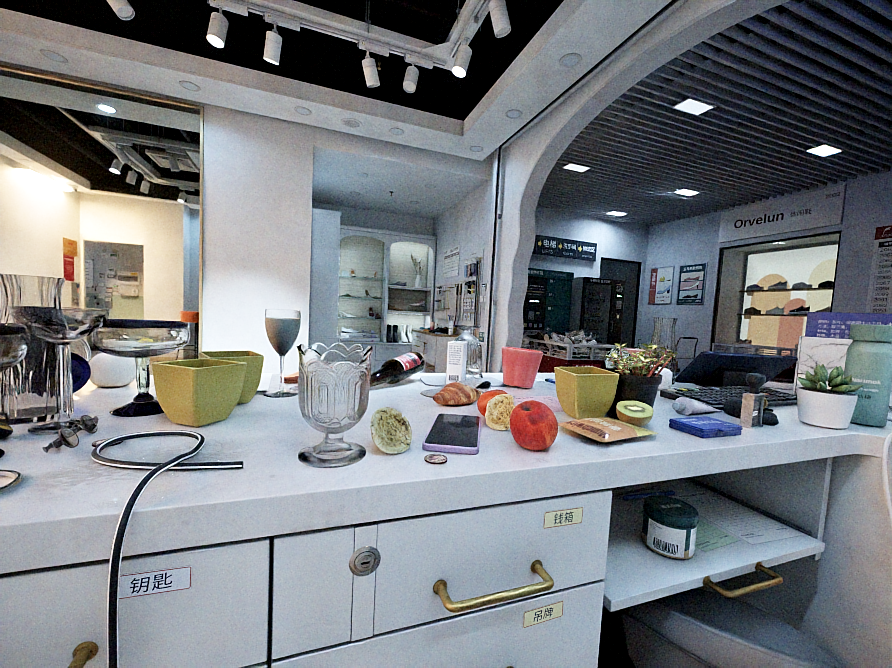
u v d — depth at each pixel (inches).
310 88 120.03
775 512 31.98
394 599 16.38
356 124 133.08
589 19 81.71
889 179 181.72
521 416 20.16
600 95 105.97
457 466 17.91
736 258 263.19
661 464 21.16
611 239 297.79
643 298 313.78
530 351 37.50
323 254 165.59
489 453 19.82
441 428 22.43
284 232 140.76
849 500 28.81
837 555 29.38
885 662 26.83
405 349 229.19
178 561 13.42
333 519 15.11
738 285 266.16
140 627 13.19
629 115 145.61
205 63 110.07
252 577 14.32
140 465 15.69
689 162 184.17
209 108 129.61
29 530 11.86
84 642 12.64
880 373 29.62
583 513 19.62
